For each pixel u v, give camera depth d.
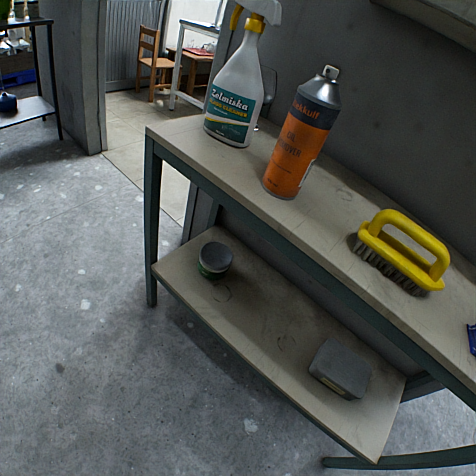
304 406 0.599
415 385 0.674
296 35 0.485
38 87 1.471
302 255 0.372
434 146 0.425
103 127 1.445
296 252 0.376
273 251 0.859
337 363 0.643
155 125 0.472
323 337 0.755
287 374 0.651
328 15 0.422
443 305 0.345
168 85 2.267
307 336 0.745
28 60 1.954
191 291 0.749
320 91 0.289
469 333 0.314
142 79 2.305
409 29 0.348
